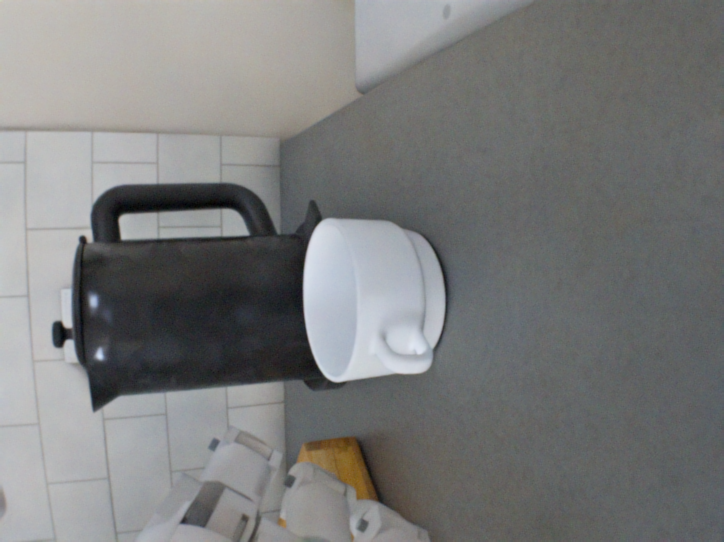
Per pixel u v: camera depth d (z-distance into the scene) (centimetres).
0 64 56.8
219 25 66.4
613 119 22.2
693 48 18.3
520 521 28.4
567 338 25.3
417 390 38.8
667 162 19.8
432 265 34.7
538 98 26.4
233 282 45.0
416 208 38.2
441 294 34.5
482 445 31.7
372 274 32.1
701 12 17.8
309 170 59.2
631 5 20.7
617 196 22.3
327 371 37.3
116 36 61.7
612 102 22.2
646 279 21.0
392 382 42.5
